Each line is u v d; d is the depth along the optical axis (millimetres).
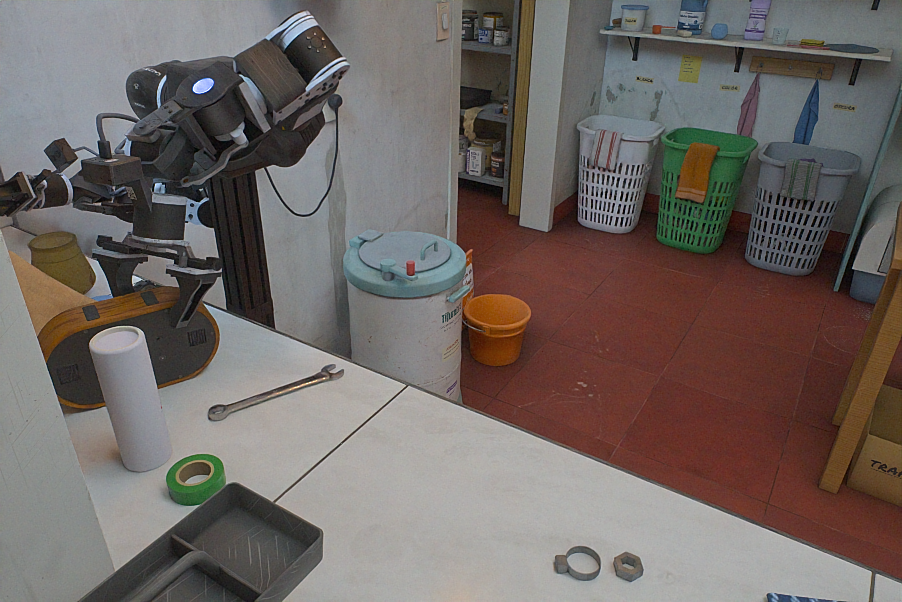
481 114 3807
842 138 3237
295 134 994
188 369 852
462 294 1922
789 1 3123
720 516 675
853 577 614
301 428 781
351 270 1892
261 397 820
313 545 523
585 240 3542
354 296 1930
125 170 708
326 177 1998
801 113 3231
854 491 2000
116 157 719
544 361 2564
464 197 4061
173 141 762
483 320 2650
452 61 2384
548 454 749
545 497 693
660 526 662
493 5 3888
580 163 3561
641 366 2545
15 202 1117
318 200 1996
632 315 2874
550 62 3230
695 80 3478
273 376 868
